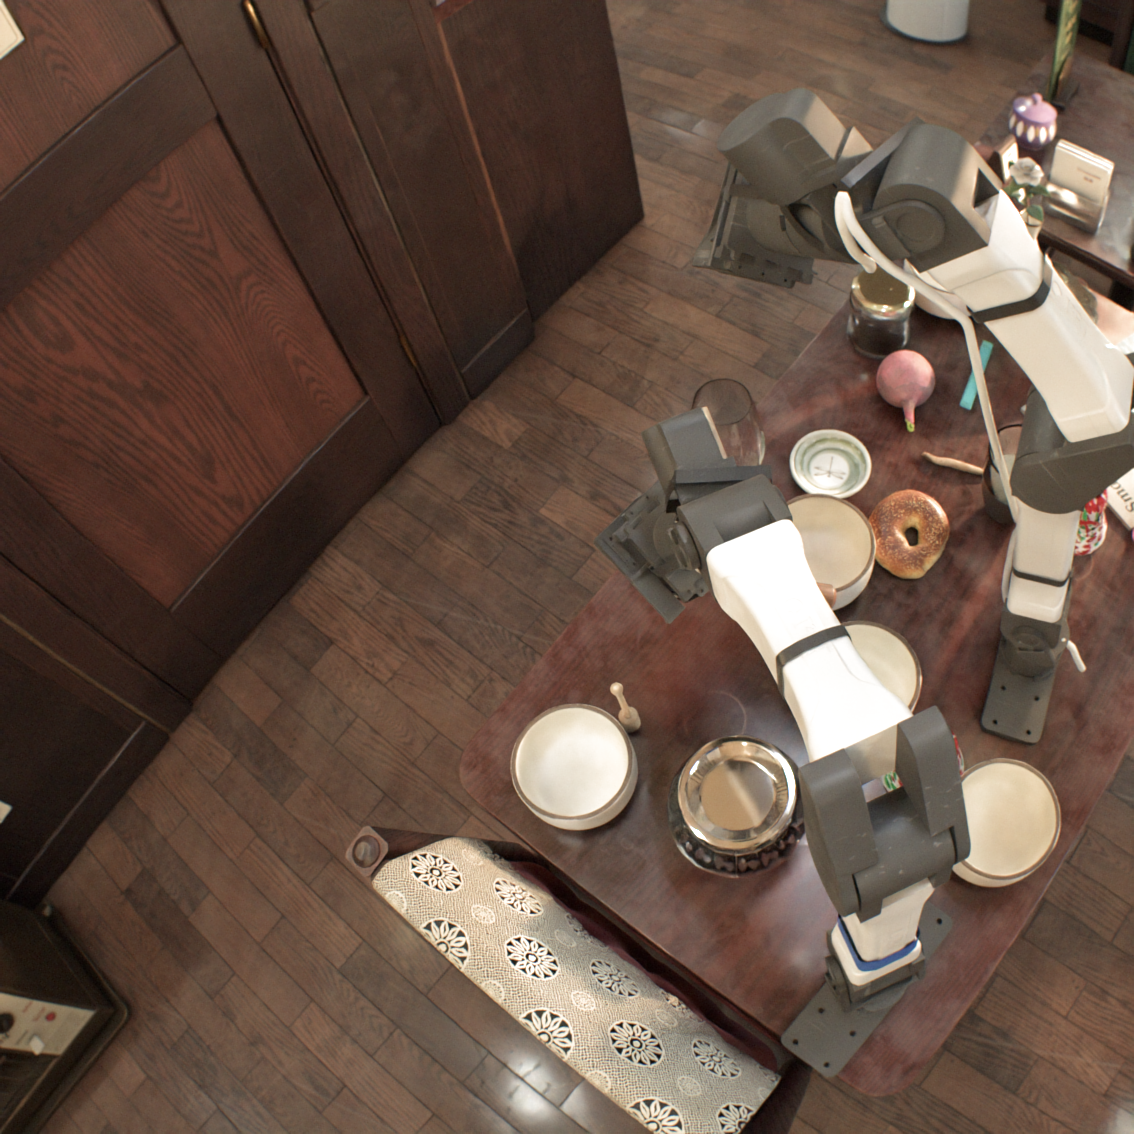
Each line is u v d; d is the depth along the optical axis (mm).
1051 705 969
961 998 853
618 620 1100
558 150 1889
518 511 1950
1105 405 589
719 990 901
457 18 1468
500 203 1849
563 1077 1454
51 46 940
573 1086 1445
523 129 1771
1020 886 891
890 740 553
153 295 1318
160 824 1766
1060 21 1224
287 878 1681
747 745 870
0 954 1365
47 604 1420
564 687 1074
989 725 963
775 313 2077
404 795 1721
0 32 865
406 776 1737
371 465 1954
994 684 981
